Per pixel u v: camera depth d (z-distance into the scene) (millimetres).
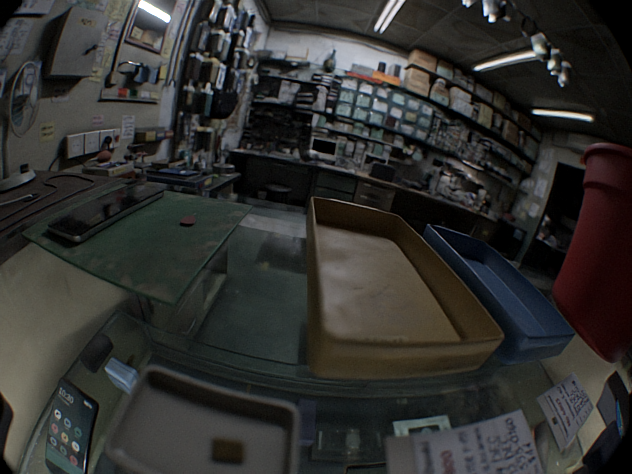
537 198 2275
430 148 2645
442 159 2689
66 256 117
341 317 142
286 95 2311
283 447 65
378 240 276
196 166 1143
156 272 140
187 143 1421
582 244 168
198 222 223
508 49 1010
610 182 96
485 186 2619
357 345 90
